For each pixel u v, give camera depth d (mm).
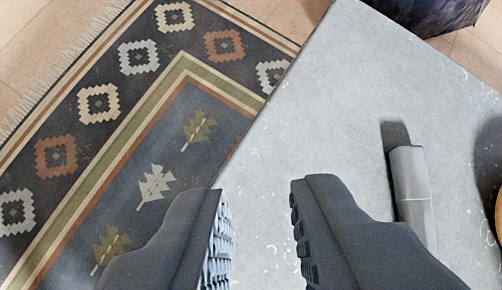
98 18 1156
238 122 1113
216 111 1113
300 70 283
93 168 996
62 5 1151
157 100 1092
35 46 1088
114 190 988
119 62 1112
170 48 1156
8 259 879
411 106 290
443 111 295
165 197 1006
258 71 1182
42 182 959
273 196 247
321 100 277
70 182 973
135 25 1163
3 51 1064
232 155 253
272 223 241
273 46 1223
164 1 1212
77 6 1159
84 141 1016
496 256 261
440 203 267
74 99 1050
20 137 986
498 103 310
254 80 1168
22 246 897
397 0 1160
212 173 1050
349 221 57
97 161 1004
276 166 255
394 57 304
